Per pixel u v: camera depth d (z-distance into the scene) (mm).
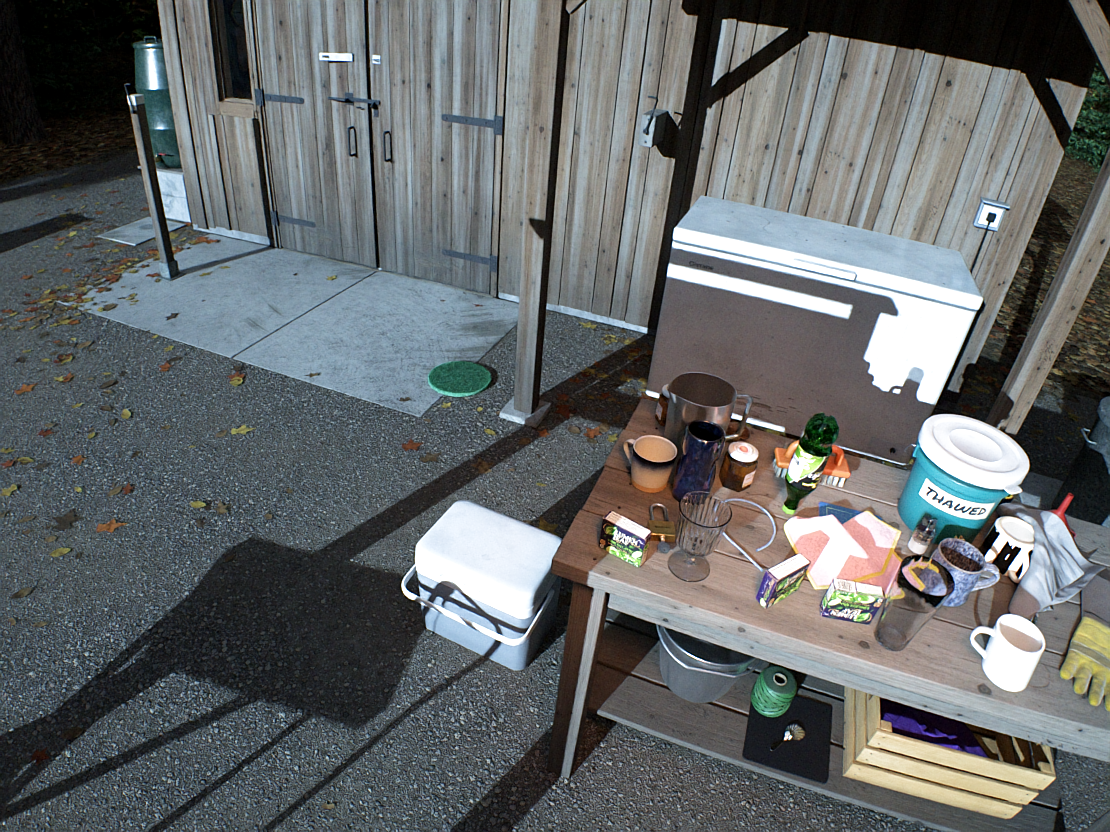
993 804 1280
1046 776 1187
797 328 2641
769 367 2774
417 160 3664
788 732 1469
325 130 3778
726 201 3026
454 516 1876
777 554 1199
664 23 2847
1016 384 2048
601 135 3220
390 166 3746
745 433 1460
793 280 2549
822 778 1387
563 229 3556
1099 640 1030
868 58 2617
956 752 1235
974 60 2462
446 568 1735
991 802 1279
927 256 2642
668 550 1174
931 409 2597
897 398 2626
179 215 4729
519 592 1666
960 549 1133
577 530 1214
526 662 1841
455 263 3923
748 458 1297
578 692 1376
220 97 3930
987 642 1047
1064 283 1840
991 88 2489
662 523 1221
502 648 1814
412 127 3569
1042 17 2281
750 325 2711
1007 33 2363
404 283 4020
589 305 3735
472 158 3540
